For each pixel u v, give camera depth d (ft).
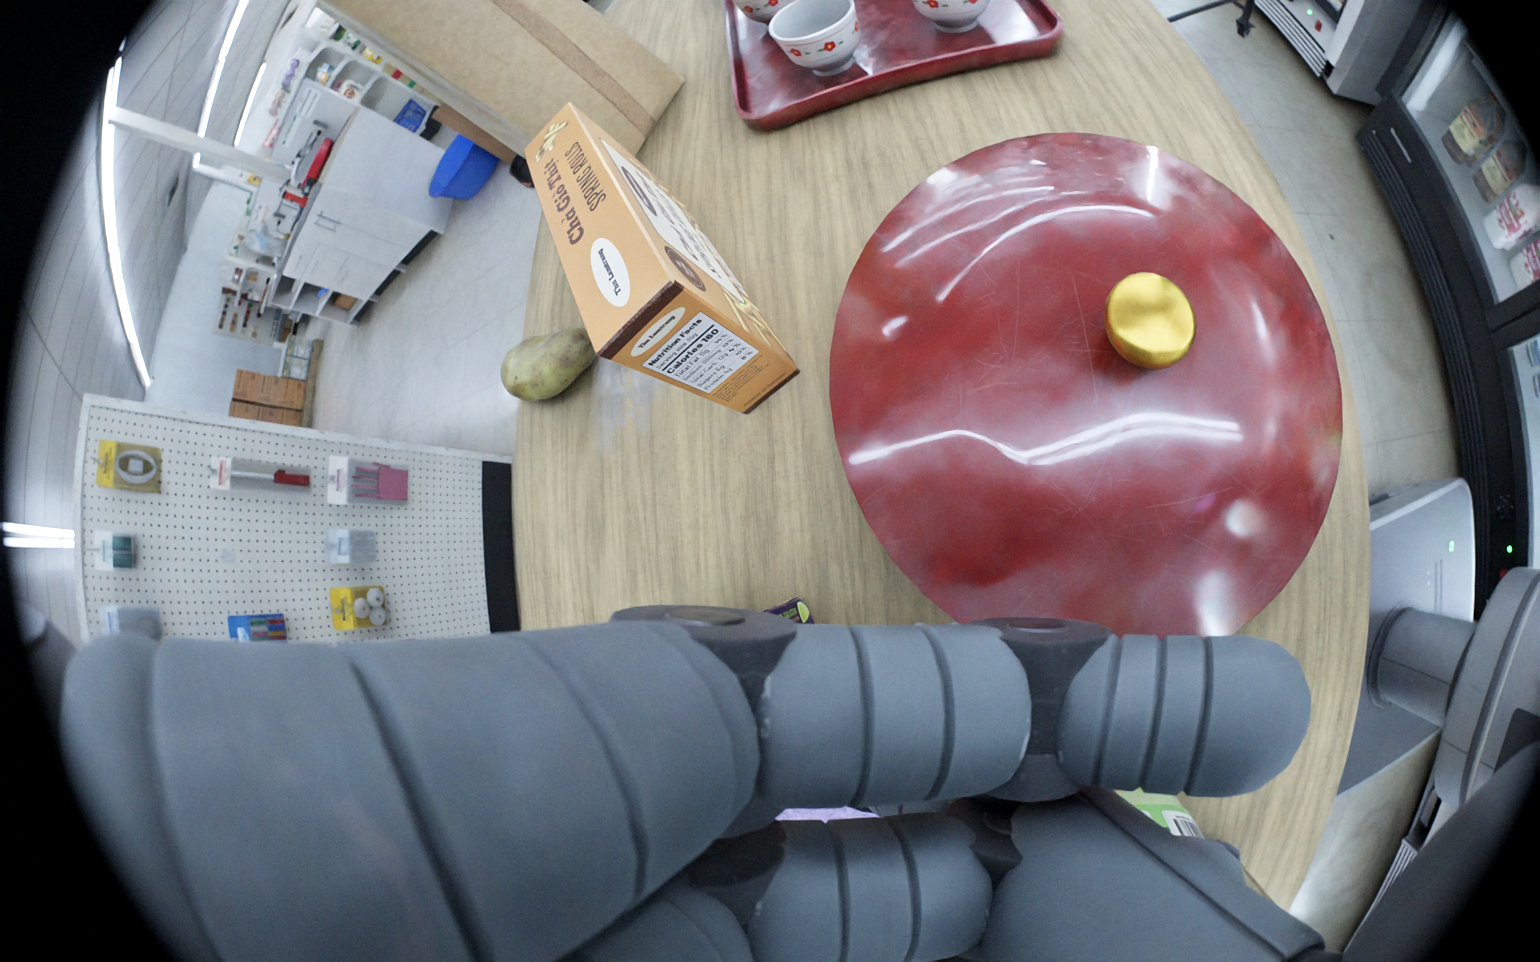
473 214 6.303
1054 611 0.535
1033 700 0.186
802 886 0.167
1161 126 0.649
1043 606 0.541
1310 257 0.515
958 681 0.182
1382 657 1.054
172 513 1.296
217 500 1.736
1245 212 0.451
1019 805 0.211
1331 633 0.466
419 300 6.813
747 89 1.035
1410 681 0.773
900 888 0.167
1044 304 0.521
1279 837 0.421
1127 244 0.481
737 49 1.060
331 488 2.770
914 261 0.634
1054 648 0.186
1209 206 0.457
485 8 0.544
